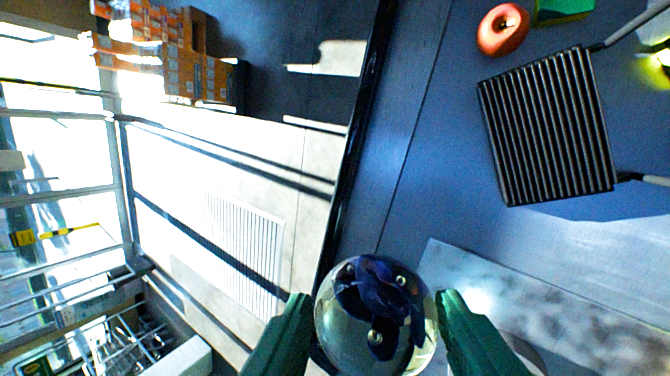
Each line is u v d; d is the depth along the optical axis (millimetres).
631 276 299
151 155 2795
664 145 262
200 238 2541
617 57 269
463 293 413
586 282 326
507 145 311
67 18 2528
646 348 295
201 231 2500
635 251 293
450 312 106
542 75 278
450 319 102
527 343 371
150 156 2815
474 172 377
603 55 276
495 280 382
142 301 4086
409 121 427
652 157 270
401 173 443
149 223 3237
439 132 393
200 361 2796
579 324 332
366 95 415
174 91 1322
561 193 290
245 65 1621
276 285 2010
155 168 2802
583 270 326
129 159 3190
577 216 319
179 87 1339
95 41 1143
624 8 258
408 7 390
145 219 3288
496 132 317
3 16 2160
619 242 300
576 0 263
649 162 272
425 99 394
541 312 355
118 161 3326
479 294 399
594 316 321
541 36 303
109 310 3724
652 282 288
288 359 90
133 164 3146
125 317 3978
